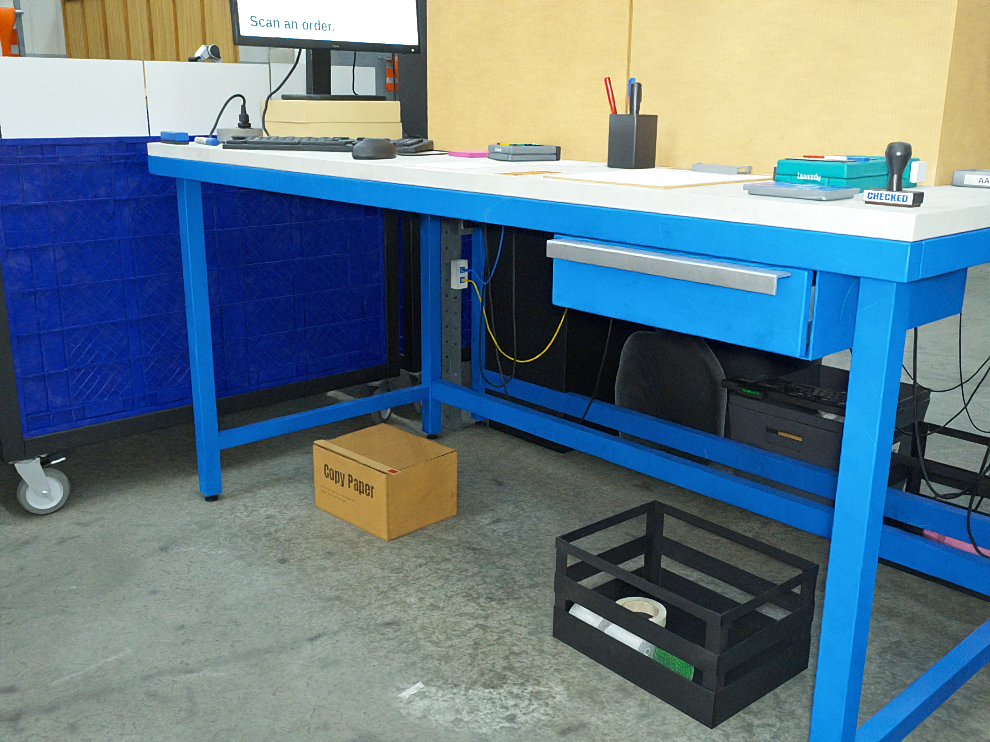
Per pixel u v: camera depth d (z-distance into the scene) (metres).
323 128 2.358
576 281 1.429
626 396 2.845
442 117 2.153
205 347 2.527
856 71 1.453
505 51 1.977
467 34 2.049
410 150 2.051
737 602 1.998
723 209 1.219
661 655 1.806
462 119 2.106
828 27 1.473
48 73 2.324
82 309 2.483
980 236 1.174
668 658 1.796
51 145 2.356
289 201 2.818
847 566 1.235
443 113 2.148
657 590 1.750
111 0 10.580
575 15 1.827
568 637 1.959
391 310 3.133
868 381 1.170
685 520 2.068
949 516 2.138
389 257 3.084
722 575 2.016
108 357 2.557
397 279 3.124
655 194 1.291
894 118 1.424
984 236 1.182
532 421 2.765
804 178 1.278
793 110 1.538
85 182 2.427
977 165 1.486
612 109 1.676
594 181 1.392
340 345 3.050
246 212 2.738
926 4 1.363
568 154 1.900
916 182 1.359
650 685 1.804
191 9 9.326
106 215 2.479
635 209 1.320
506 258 3.042
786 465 2.420
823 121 1.505
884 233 1.073
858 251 1.096
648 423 2.726
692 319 1.288
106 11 10.722
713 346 2.903
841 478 1.220
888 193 1.119
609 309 1.391
